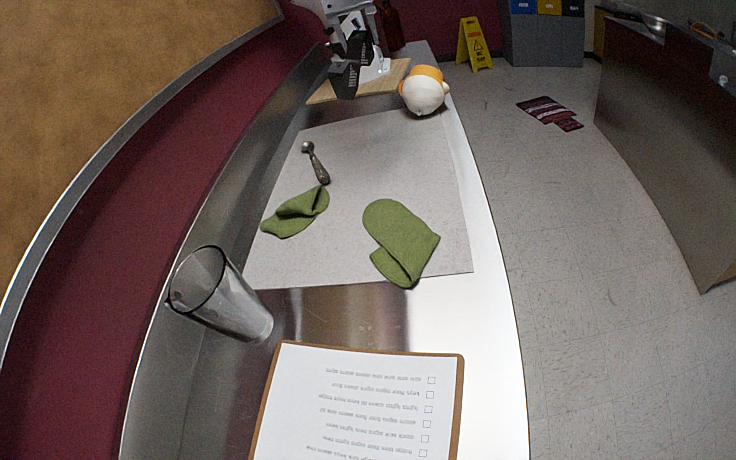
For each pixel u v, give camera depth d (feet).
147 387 0.854
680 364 2.379
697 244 2.837
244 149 1.772
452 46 9.607
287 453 0.837
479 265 1.147
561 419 2.742
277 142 2.215
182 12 1.101
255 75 2.024
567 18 6.741
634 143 4.371
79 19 0.499
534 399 3.033
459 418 0.806
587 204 4.573
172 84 1.120
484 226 1.257
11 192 0.396
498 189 5.348
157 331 0.985
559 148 5.652
